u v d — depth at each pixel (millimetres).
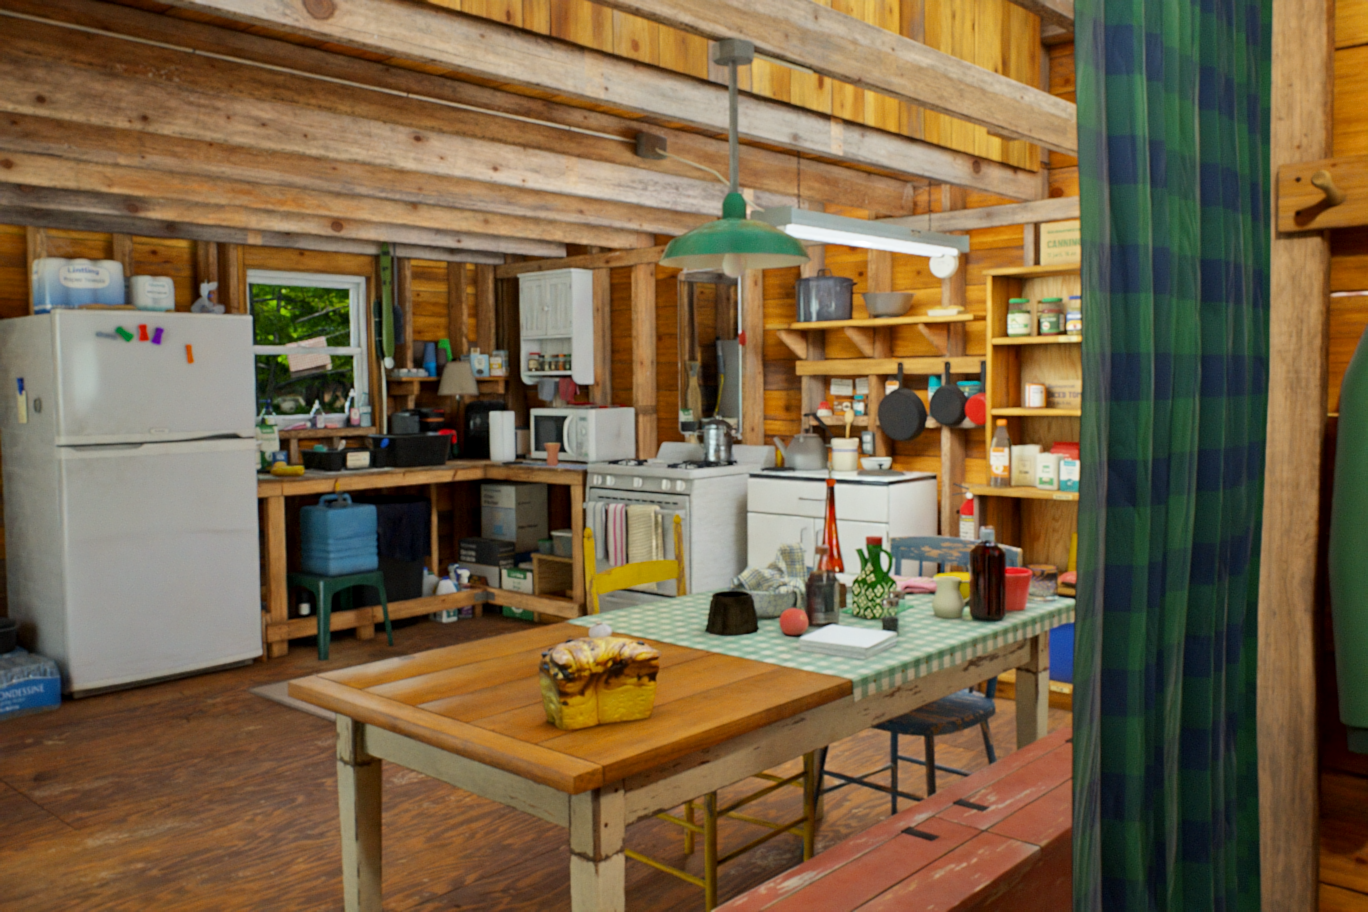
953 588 2862
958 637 2656
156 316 5097
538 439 6810
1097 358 1158
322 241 6555
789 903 1983
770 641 2636
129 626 5055
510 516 6910
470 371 6976
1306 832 1576
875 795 3746
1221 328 1342
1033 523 5123
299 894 3063
